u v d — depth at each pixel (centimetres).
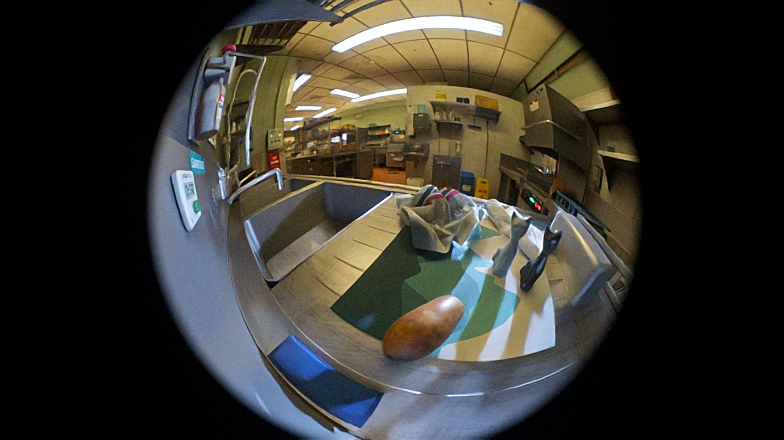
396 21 42.4
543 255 11.1
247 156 15.5
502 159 196.0
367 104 512.1
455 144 231.3
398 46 111.4
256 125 88.5
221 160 32.8
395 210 41.5
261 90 62.9
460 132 217.3
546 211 63.0
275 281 15.5
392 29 59.8
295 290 15.5
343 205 70.9
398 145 500.7
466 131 211.3
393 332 8.7
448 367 6.4
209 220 7.7
